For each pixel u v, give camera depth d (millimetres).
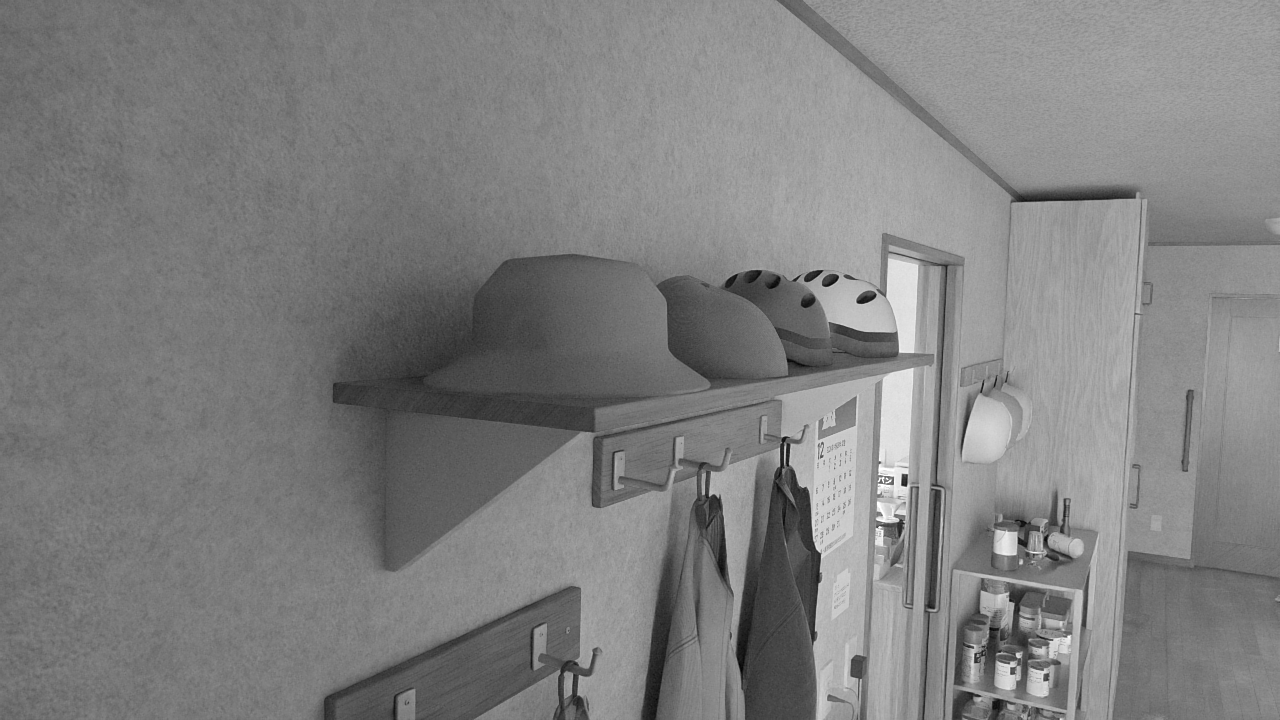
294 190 718
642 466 1205
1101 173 3503
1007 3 1616
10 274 543
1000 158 3231
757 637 1500
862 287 1397
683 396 744
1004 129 2721
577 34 1044
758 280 1127
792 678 1503
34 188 552
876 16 1709
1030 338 4005
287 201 713
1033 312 3993
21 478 555
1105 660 3912
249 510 699
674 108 1257
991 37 1818
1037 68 2037
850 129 1950
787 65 1613
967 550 3563
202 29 641
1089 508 3916
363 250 784
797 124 1673
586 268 752
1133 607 5617
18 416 552
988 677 3333
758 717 1486
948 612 3288
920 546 3121
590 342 735
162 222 624
